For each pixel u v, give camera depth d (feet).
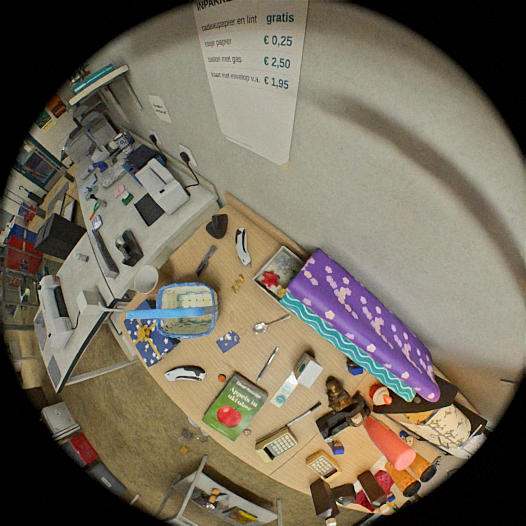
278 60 0.360
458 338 0.714
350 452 1.104
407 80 0.209
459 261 0.469
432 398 0.681
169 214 2.007
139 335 1.294
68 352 1.367
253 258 1.789
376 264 0.964
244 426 1.180
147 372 3.753
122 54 0.521
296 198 1.062
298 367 1.365
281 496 2.478
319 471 0.970
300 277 1.027
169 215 2.048
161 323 1.242
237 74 0.492
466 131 0.192
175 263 1.763
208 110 0.830
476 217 0.316
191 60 0.493
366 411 1.158
